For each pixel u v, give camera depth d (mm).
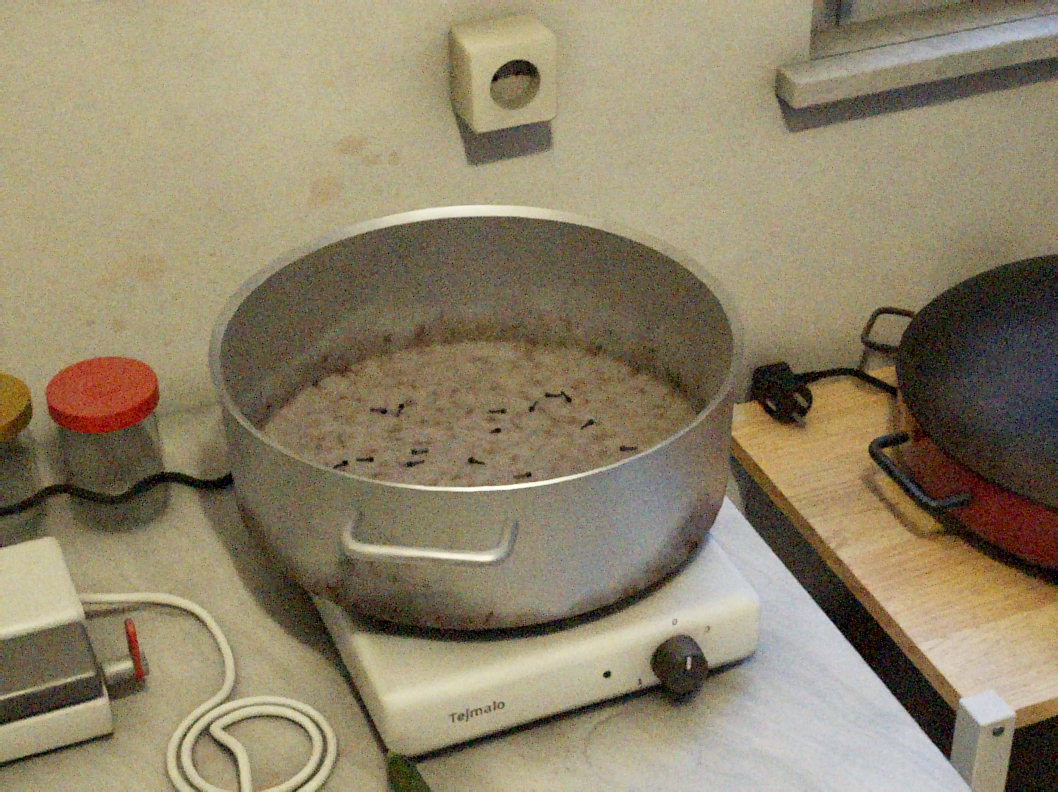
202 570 1342
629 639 1189
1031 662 1414
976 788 1396
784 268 1668
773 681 1239
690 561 1242
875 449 1527
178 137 1391
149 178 1398
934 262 1731
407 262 1381
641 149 1549
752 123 1577
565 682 1183
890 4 1631
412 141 1465
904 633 1446
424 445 1326
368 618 1201
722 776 1170
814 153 1617
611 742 1195
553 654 1174
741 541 1359
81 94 1346
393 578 1147
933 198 1692
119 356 1464
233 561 1350
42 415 1464
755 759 1181
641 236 1338
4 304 1405
